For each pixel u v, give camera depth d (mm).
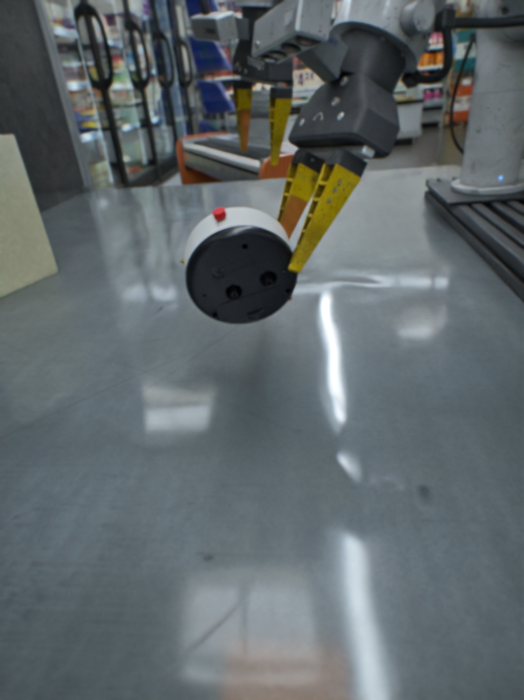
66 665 238
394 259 715
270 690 220
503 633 234
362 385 428
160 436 388
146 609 259
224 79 10089
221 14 579
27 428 413
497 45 754
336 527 295
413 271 665
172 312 609
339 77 380
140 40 3487
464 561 268
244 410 409
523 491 309
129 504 326
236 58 682
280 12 338
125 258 834
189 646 240
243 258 392
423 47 368
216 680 225
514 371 429
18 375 497
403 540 283
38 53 1263
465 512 297
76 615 259
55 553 296
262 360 482
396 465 337
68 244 946
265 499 319
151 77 3703
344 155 359
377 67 360
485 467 329
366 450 353
